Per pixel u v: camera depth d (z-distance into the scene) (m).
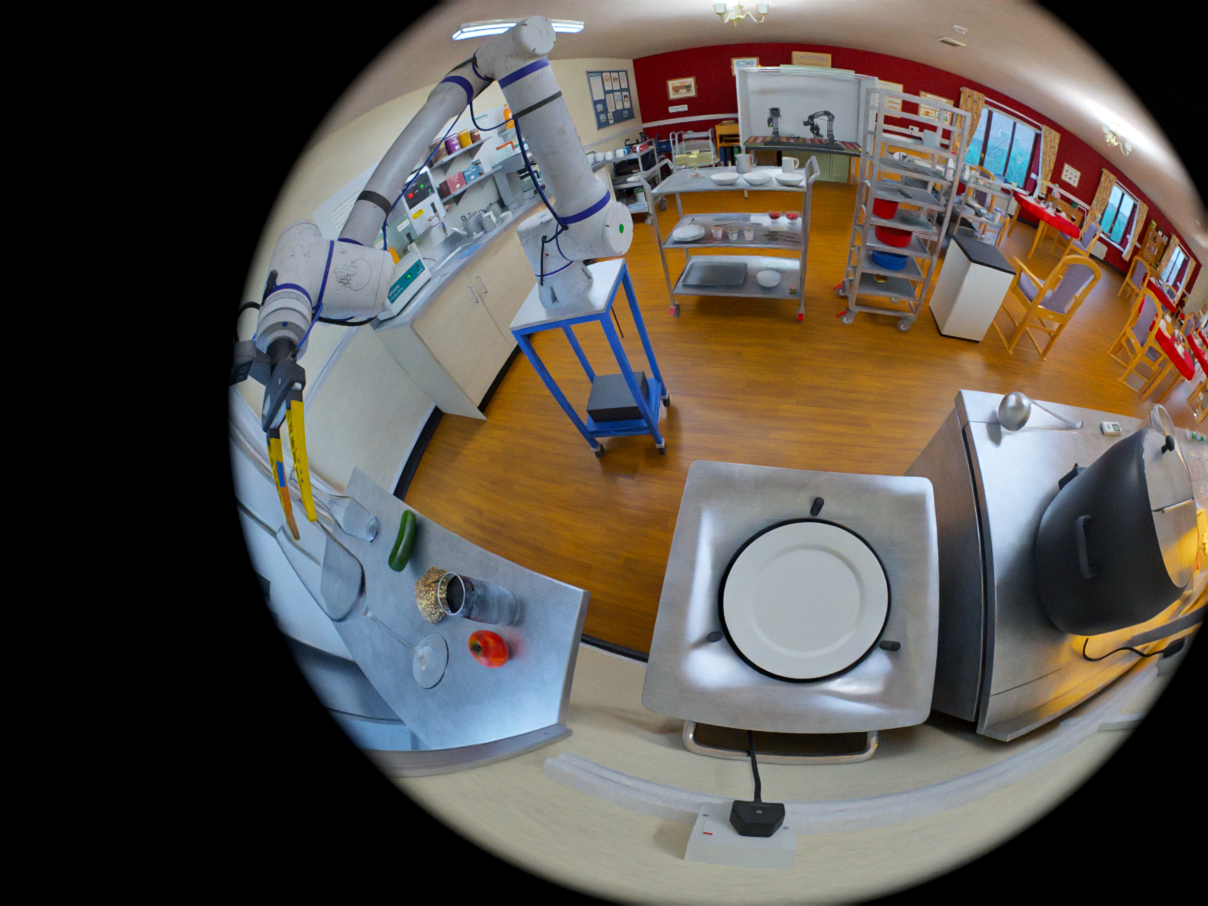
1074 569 0.273
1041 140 2.439
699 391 1.825
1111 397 1.608
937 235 1.458
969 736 0.278
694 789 0.208
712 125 3.948
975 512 0.510
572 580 1.239
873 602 0.432
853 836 0.097
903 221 1.551
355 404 1.057
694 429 1.682
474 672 0.310
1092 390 1.668
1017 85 1.397
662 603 0.454
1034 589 0.365
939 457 0.706
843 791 0.201
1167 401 1.478
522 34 0.202
